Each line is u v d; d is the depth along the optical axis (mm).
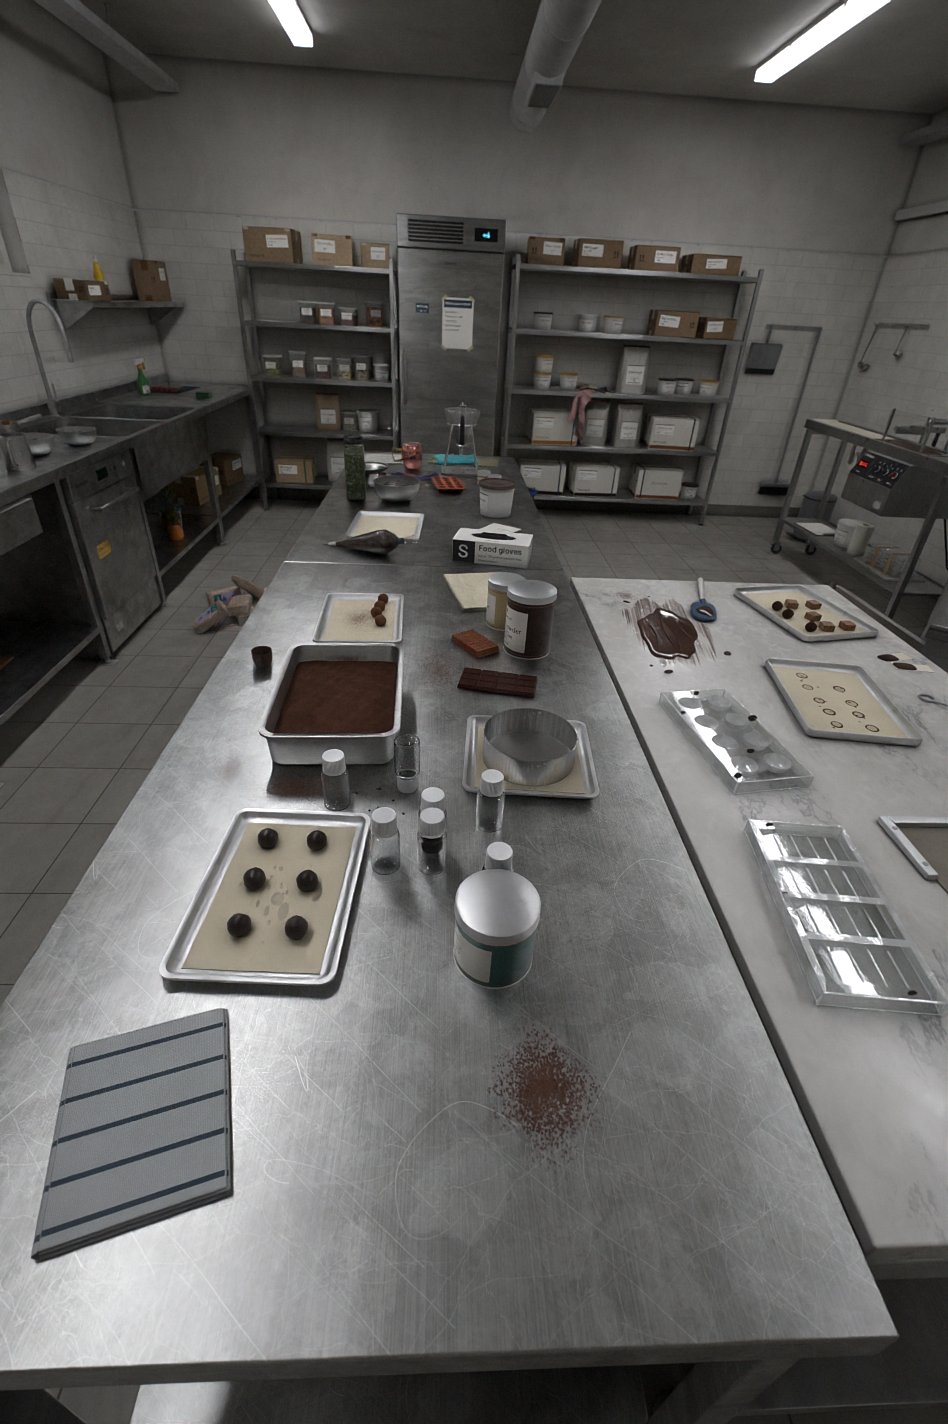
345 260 4471
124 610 3149
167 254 4651
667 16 3179
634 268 4553
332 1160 541
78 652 2757
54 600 2892
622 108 4316
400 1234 500
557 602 1603
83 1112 553
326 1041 627
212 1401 893
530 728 1092
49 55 3531
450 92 4240
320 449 5418
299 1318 456
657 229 4685
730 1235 510
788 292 4926
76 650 2741
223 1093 572
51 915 1806
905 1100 605
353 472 2276
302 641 1355
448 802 938
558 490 5357
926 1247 511
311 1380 915
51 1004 646
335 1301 465
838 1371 949
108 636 3002
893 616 3990
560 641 1414
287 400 5204
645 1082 608
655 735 1114
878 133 4436
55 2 2923
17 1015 635
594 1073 613
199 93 4197
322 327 4628
